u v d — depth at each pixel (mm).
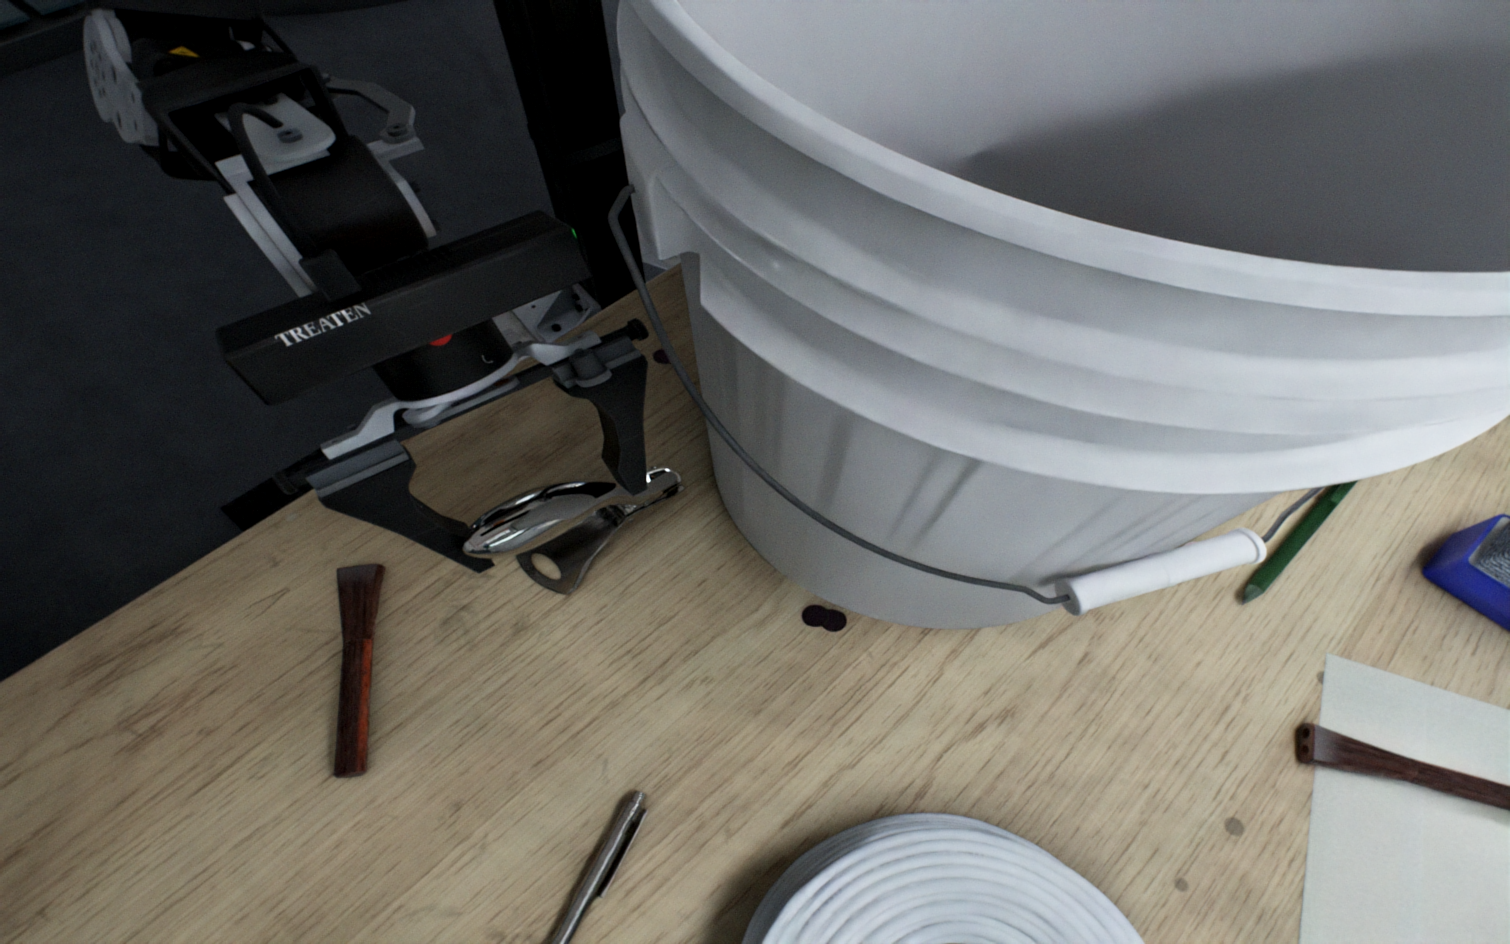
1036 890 343
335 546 472
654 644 448
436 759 413
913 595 395
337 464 359
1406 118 325
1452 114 308
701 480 505
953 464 249
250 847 389
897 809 408
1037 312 172
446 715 424
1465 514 511
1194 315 159
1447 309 142
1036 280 163
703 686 437
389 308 284
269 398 280
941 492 271
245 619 448
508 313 1030
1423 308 142
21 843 386
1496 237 288
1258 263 141
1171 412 183
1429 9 304
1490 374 173
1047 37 389
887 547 341
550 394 535
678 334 566
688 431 524
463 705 427
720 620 457
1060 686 444
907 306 178
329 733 417
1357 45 330
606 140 743
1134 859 400
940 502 278
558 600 460
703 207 213
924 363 190
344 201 311
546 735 421
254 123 320
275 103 332
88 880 379
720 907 382
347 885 382
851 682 441
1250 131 382
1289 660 456
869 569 378
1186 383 169
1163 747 429
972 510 277
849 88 397
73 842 387
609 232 849
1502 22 286
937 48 393
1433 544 499
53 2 1942
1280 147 375
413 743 416
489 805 402
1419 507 513
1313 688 448
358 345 286
